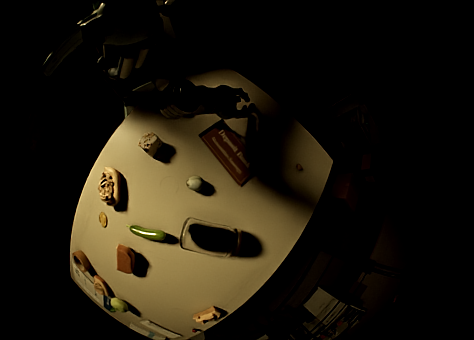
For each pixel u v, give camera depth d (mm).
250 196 389
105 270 205
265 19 1435
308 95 1571
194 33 1319
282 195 415
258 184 400
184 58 1206
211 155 380
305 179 447
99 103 874
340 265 1343
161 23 84
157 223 313
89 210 242
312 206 440
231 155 386
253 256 361
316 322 701
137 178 317
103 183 242
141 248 282
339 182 1331
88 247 201
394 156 1601
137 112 340
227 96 263
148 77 1070
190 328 227
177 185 345
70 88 449
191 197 349
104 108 895
